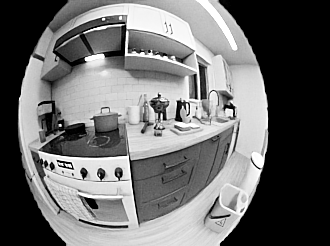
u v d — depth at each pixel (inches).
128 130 25.47
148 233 18.13
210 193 27.66
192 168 21.17
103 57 29.25
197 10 12.62
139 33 21.81
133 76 34.78
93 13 12.43
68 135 19.86
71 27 10.46
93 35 14.45
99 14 13.81
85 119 32.28
